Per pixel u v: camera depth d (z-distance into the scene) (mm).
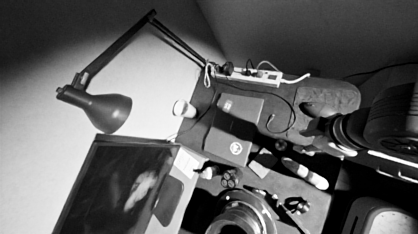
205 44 763
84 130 401
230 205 509
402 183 833
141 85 512
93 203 316
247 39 735
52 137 348
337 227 912
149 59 509
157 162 457
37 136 326
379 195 863
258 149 553
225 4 581
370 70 641
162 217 559
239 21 640
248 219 430
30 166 330
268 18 572
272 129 547
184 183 564
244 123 580
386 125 151
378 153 483
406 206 808
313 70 776
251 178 541
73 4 315
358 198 834
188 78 724
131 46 444
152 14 388
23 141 310
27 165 325
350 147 220
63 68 330
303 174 354
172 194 563
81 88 312
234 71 641
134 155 370
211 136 635
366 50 552
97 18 356
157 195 516
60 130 357
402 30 442
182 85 700
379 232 667
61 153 372
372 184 886
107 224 368
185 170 575
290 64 807
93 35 359
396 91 161
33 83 299
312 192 451
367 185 895
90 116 332
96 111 328
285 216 468
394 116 149
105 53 337
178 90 686
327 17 486
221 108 644
